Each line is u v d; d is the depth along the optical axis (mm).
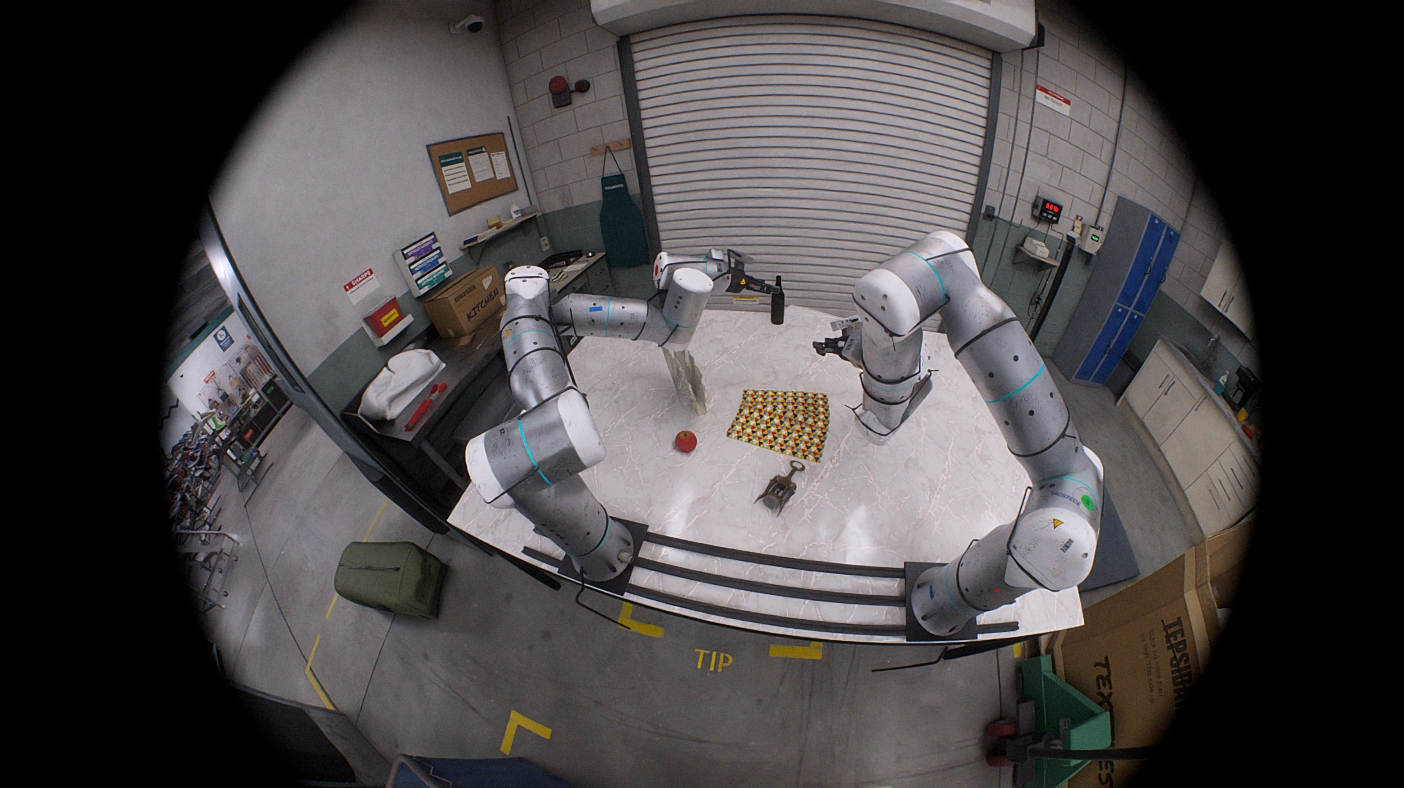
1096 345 1611
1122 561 843
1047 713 499
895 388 513
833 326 777
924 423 913
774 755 799
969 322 314
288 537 1385
